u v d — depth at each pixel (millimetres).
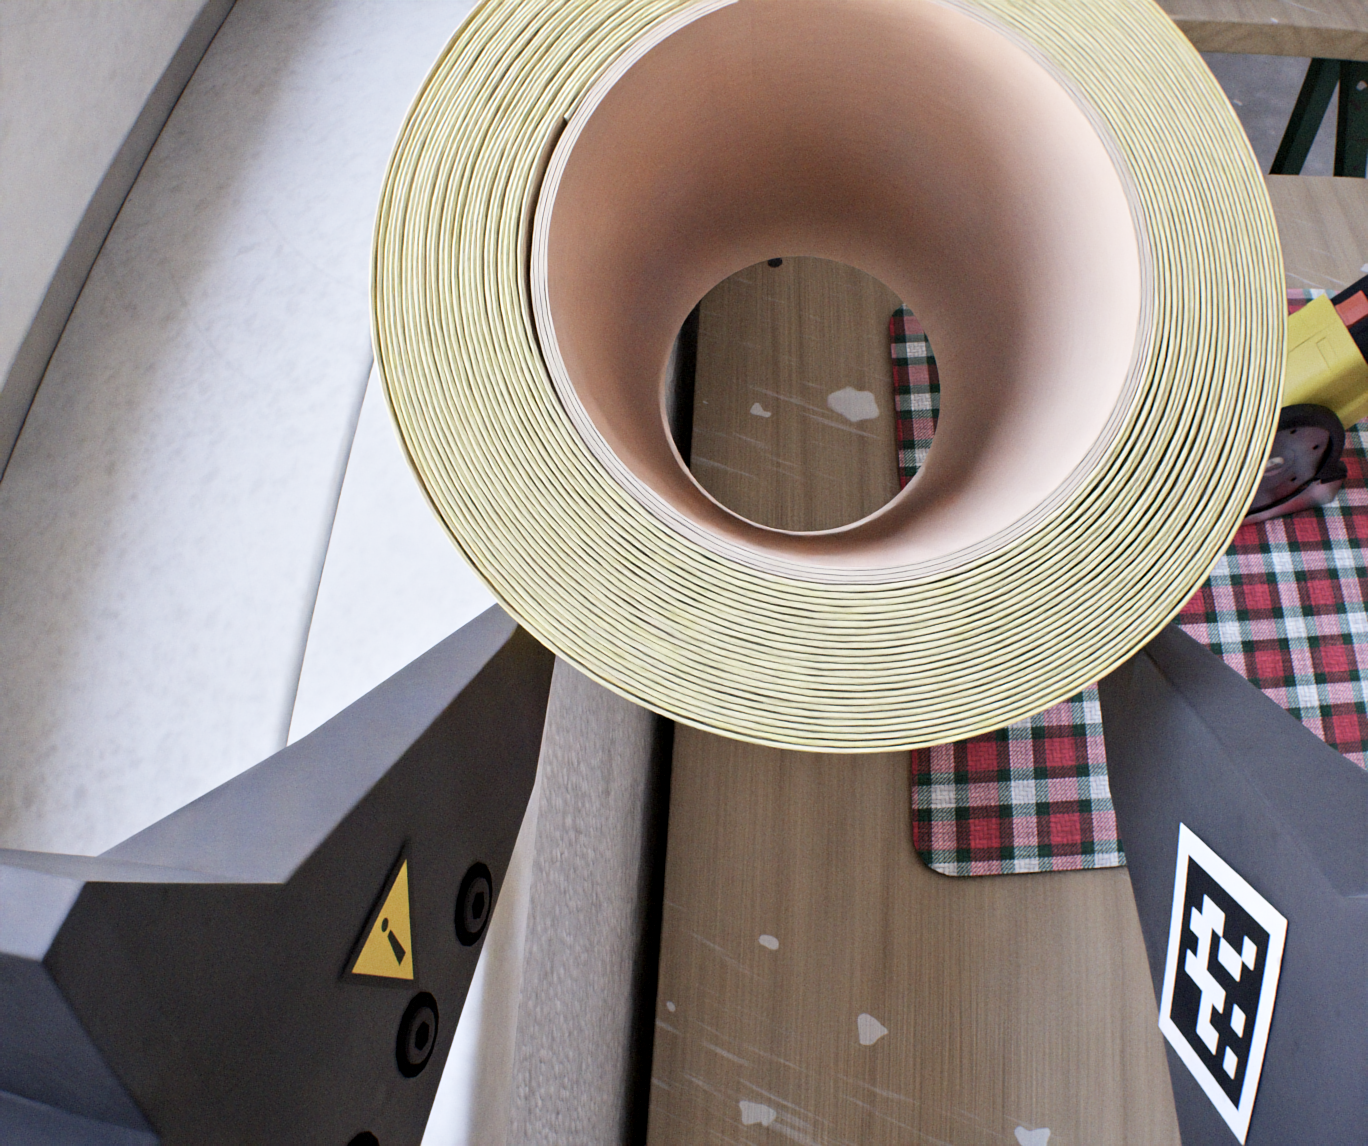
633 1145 433
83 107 260
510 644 114
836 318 584
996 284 143
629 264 138
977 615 92
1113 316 97
